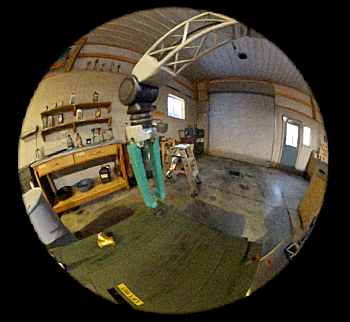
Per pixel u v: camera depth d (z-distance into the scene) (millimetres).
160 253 257
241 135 2934
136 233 343
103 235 254
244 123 2731
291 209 550
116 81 1254
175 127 3022
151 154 325
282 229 392
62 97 537
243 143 2954
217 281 104
